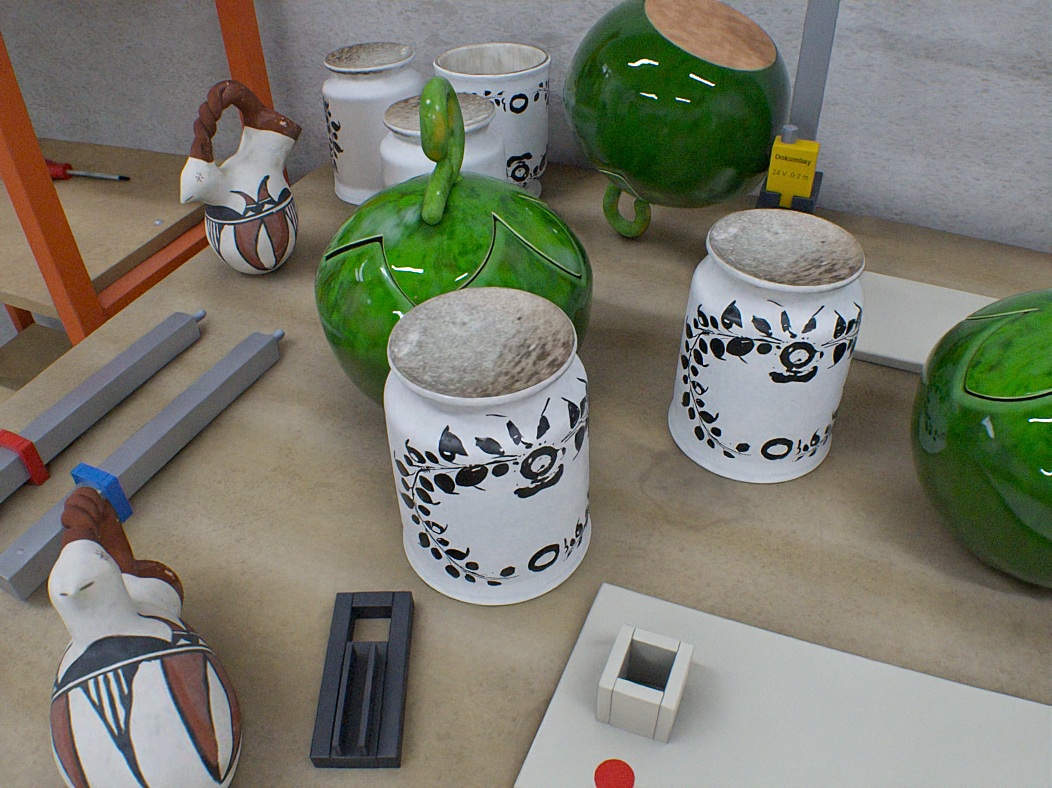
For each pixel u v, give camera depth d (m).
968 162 0.674
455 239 0.434
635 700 0.321
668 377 0.552
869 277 0.635
